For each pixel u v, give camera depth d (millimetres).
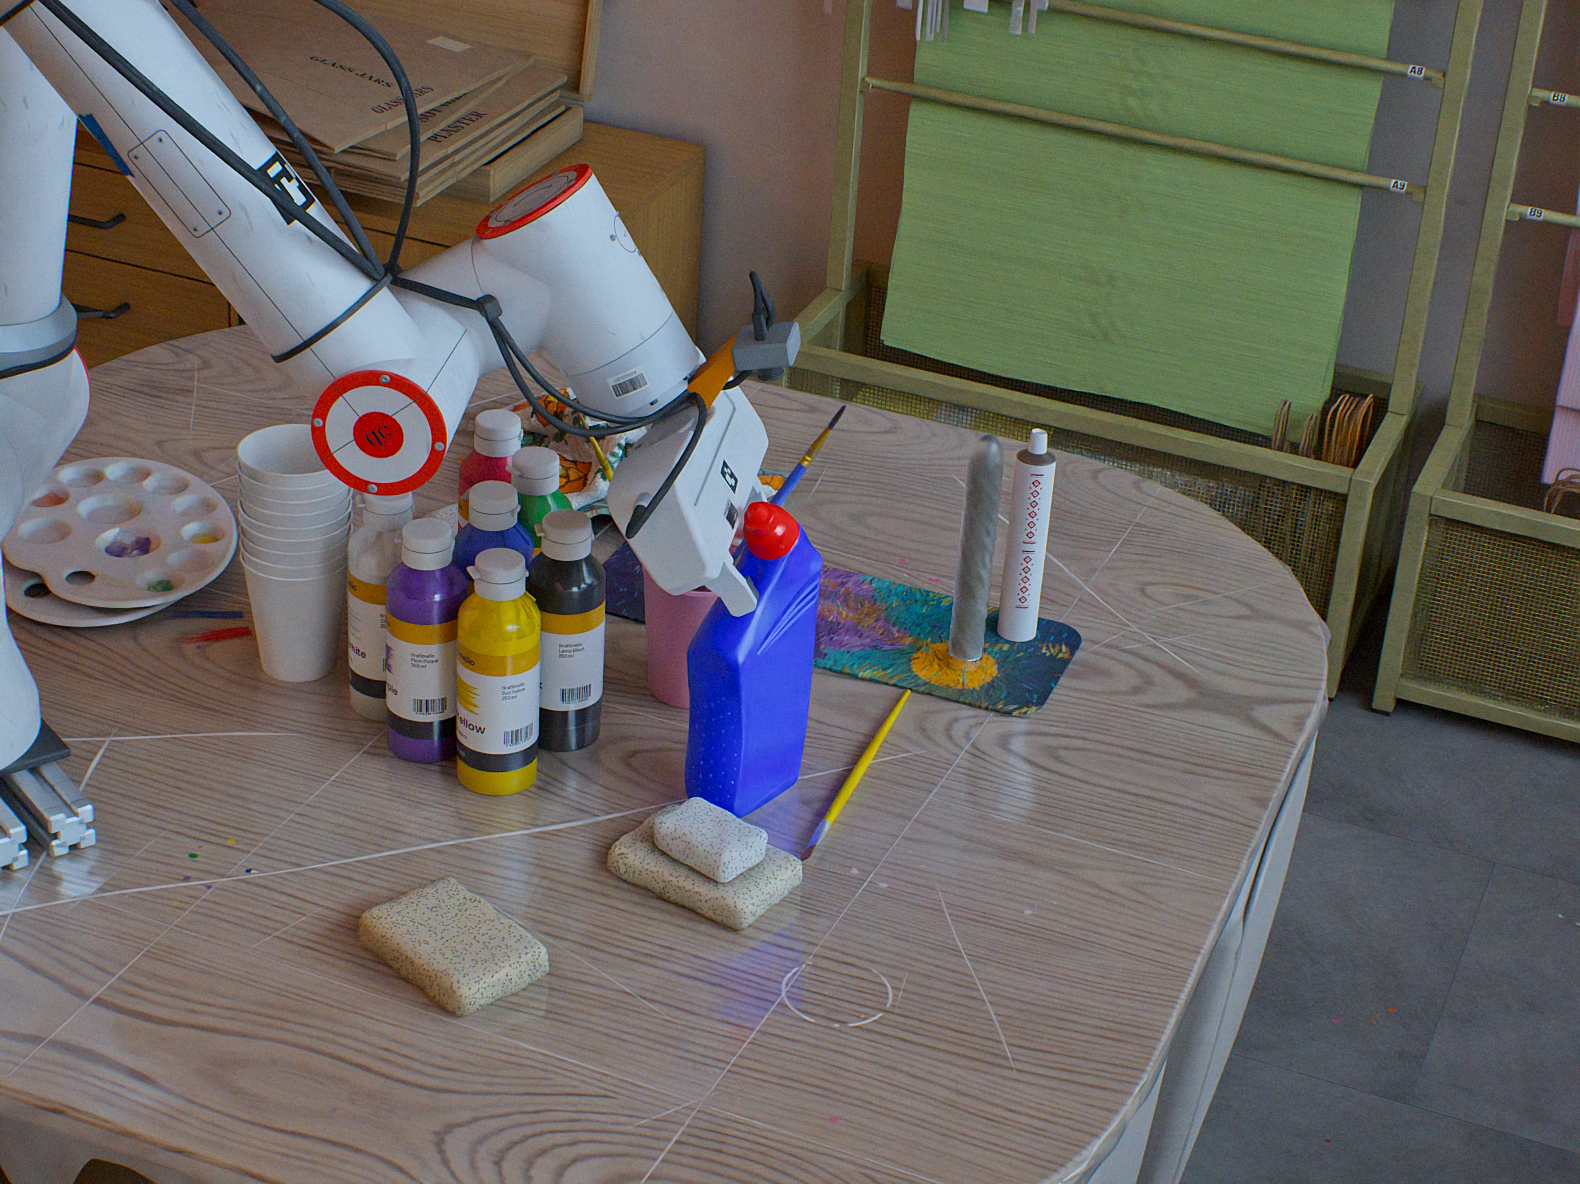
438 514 2222
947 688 2077
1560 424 3522
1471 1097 2918
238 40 3770
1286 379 3597
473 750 1914
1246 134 3516
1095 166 3601
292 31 3826
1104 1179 1733
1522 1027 3022
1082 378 3692
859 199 3888
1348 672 3627
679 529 1766
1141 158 3573
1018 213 3657
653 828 1843
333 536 1985
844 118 3685
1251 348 3601
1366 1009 3033
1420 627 3634
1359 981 3074
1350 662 3648
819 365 3629
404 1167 1609
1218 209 3562
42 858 1836
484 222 1798
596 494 2253
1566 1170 2829
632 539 1776
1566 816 3373
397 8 3982
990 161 3649
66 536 2169
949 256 3708
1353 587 3485
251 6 3939
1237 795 1985
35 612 2078
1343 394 3699
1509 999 3062
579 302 1772
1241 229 3559
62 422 1930
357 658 1981
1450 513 3395
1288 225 3536
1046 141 3614
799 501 2315
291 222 1672
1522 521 3365
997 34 3581
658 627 2012
